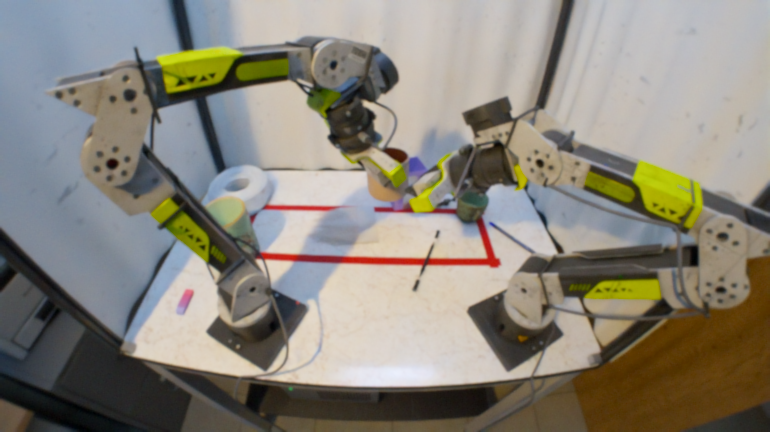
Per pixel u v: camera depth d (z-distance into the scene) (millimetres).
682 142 331
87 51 338
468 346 494
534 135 311
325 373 449
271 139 815
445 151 858
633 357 871
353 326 517
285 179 839
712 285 213
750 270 494
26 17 233
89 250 391
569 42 594
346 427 1087
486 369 461
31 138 271
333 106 358
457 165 427
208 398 636
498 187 854
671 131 344
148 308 497
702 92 286
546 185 328
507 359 459
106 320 406
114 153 199
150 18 464
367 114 416
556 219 690
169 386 956
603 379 1009
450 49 652
